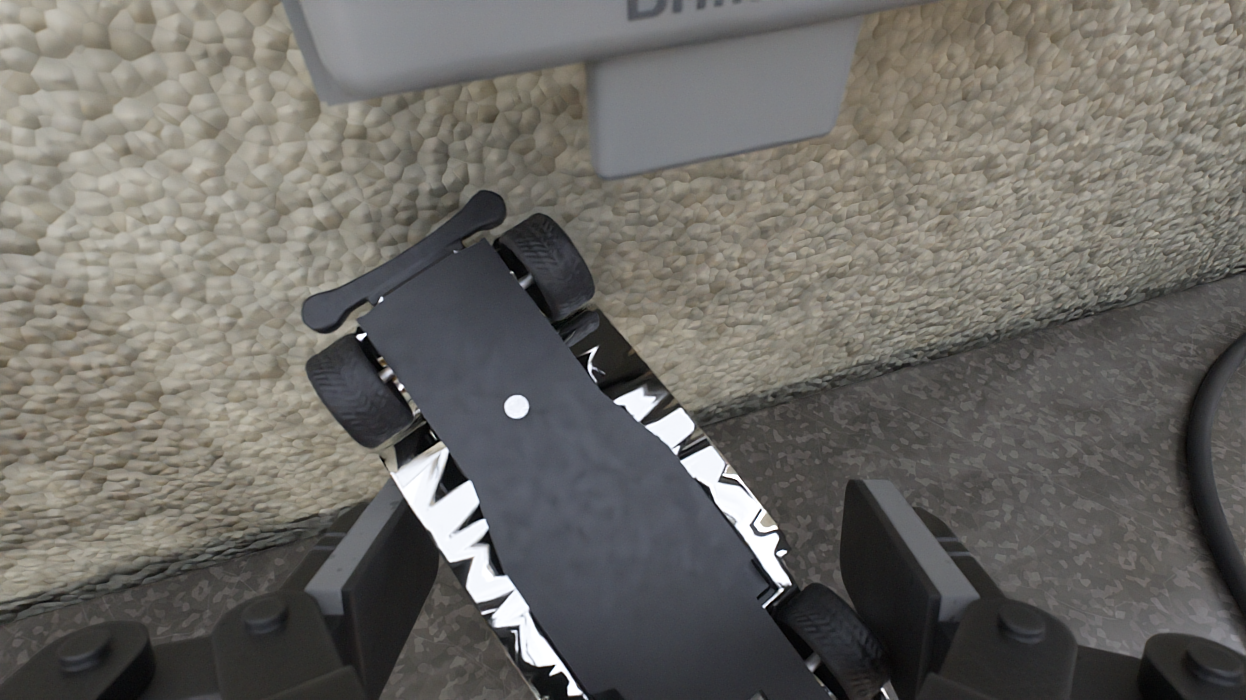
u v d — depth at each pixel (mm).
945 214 199
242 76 113
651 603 107
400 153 132
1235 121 210
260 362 161
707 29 67
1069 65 170
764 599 112
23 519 175
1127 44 171
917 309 234
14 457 159
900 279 217
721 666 106
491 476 109
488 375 113
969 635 82
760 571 116
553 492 110
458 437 110
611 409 114
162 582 199
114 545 194
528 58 63
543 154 142
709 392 232
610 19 63
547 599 106
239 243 136
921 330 246
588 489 110
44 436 157
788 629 116
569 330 124
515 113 133
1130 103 188
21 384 145
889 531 106
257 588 197
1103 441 225
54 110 109
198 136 118
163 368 153
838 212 184
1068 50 166
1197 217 246
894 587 103
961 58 158
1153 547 201
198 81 112
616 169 79
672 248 175
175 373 155
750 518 113
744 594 109
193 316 145
